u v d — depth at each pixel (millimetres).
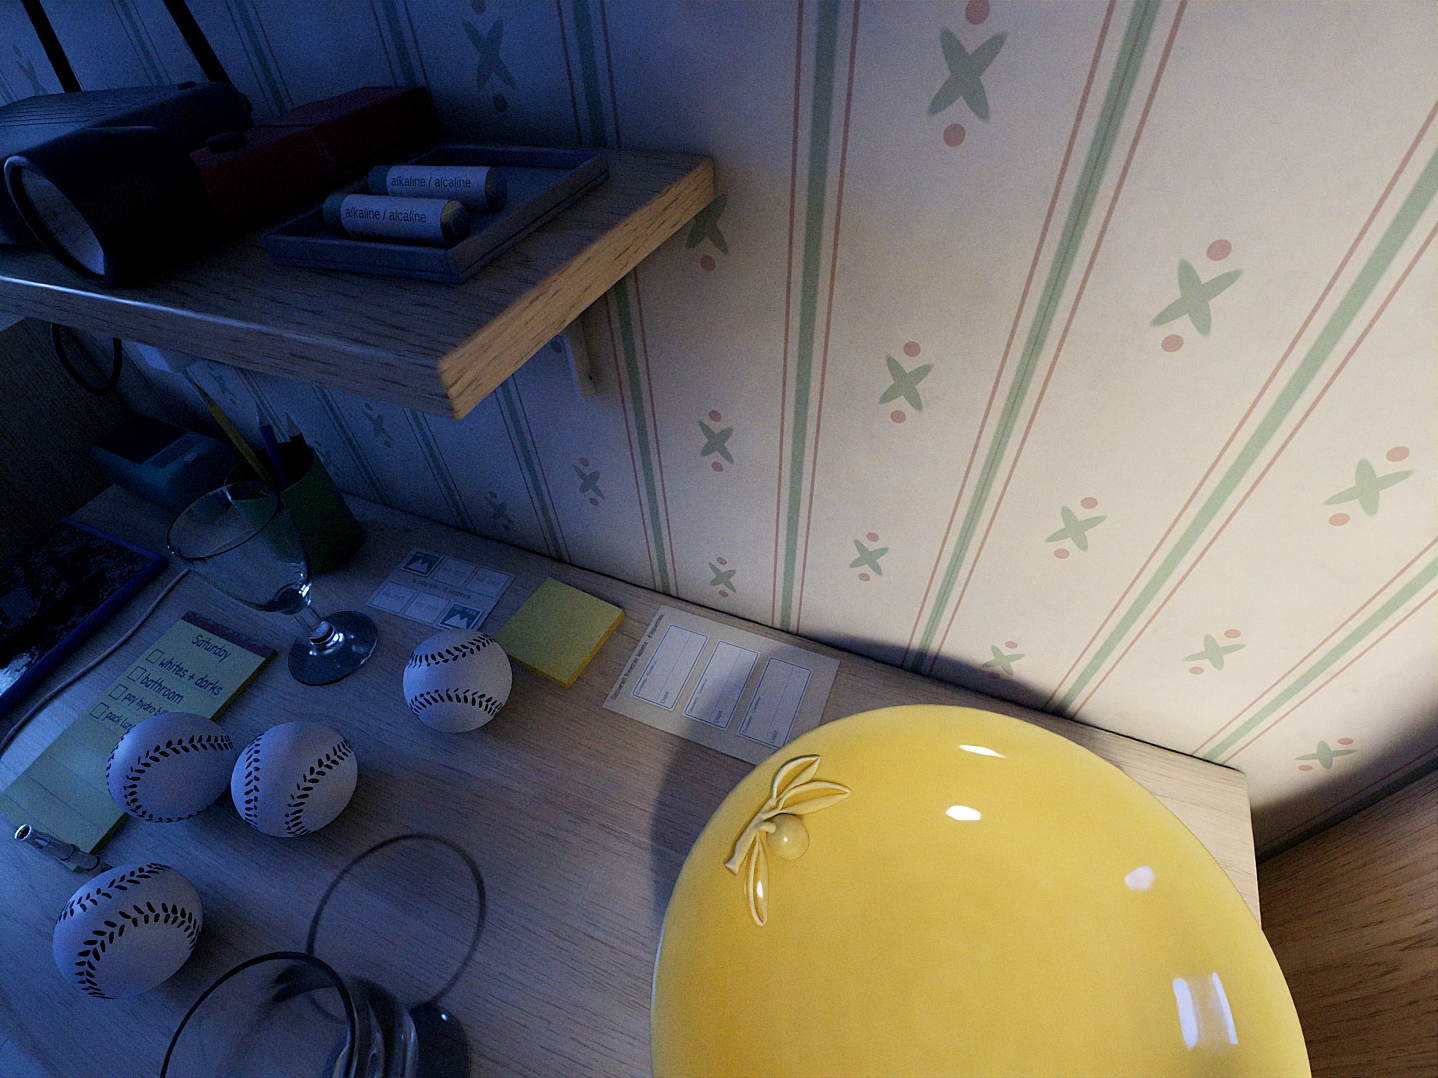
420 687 397
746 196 273
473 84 280
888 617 441
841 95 231
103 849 385
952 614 414
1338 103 177
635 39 243
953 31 204
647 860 384
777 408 350
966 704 450
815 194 261
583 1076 310
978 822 364
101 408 671
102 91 297
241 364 190
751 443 375
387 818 402
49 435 629
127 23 319
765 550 440
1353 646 311
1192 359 249
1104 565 339
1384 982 329
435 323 168
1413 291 201
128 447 585
